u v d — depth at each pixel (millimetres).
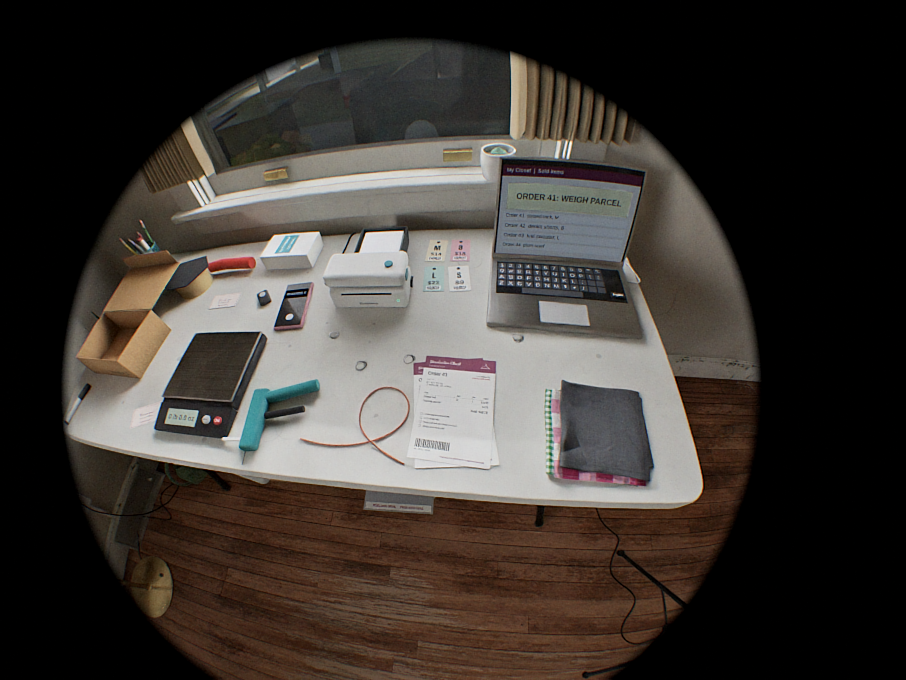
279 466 537
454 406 554
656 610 877
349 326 689
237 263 824
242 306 774
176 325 776
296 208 856
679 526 1005
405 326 669
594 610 922
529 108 533
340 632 983
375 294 661
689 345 1150
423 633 958
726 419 1173
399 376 604
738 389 1231
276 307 753
